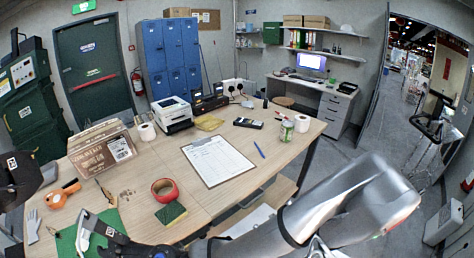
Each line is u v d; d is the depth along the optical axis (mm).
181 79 2603
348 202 116
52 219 333
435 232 507
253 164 706
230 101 1333
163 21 1964
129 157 729
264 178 640
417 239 672
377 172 103
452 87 1549
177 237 418
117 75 2262
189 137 899
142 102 2716
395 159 1719
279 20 2635
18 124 869
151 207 506
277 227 113
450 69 1456
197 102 1105
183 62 2494
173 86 2559
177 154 773
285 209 124
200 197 561
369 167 111
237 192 582
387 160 112
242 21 3082
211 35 3060
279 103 2248
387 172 100
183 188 595
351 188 105
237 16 3225
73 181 524
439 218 569
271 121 1039
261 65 3421
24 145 981
